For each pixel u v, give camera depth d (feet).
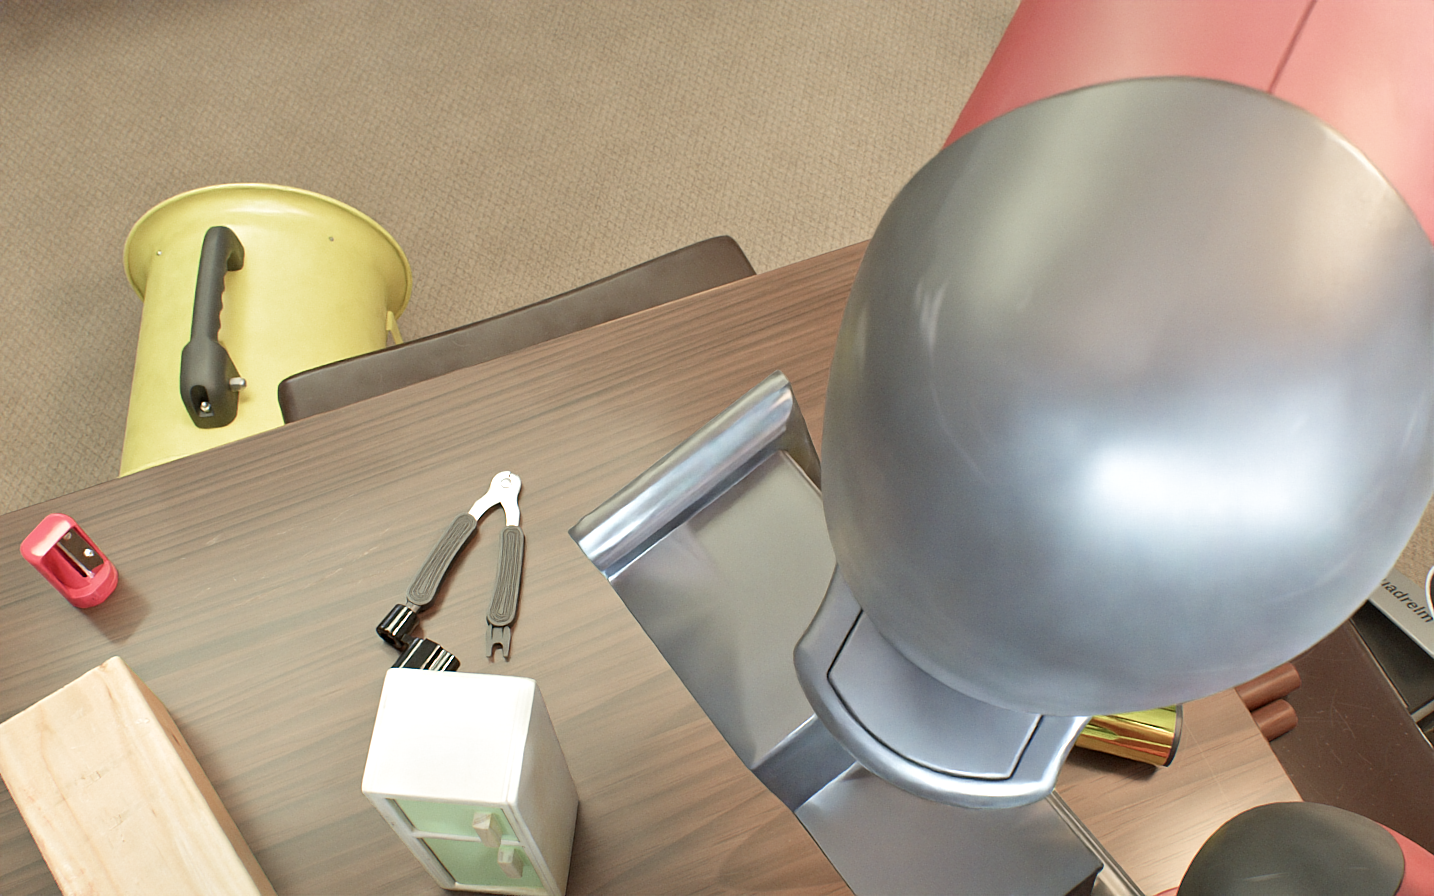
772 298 3.545
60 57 8.066
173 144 7.705
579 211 7.421
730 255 4.311
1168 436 0.568
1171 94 0.616
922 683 0.961
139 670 3.046
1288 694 3.578
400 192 7.505
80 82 7.961
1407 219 0.604
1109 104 0.625
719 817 2.864
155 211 5.790
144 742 2.660
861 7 8.198
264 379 5.378
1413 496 0.617
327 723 2.978
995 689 0.769
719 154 7.617
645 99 7.837
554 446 3.327
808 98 7.825
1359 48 0.627
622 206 7.435
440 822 2.356
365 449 3.329
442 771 2.219
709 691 1.720
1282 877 1.641
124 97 7.895
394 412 3.382
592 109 7.802
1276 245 0.584
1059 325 0.583
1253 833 1.734
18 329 7.067
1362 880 1.632
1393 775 3.466
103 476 6.616
